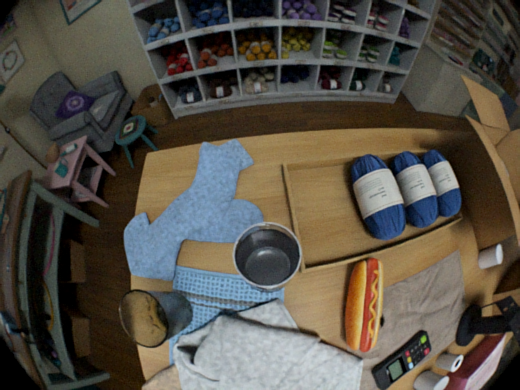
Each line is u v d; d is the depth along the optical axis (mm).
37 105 645
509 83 946
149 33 850
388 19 935
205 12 848
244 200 332
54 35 551
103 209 1158
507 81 983
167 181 363
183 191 351
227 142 394
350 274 269
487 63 887
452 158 346
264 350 190
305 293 260
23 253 333
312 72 1426
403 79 1349
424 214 245
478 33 662
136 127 1163
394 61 1277
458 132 426
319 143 395
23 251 337
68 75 1016
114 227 1091
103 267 941
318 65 1263
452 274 234
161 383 157
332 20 974
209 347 183
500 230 176
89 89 1138
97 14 685
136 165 1342
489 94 248
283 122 1484
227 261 289
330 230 304
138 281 265
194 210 306
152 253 268
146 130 1529
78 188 855
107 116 1118
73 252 841
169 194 348
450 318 185
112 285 887
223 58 1310
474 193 273
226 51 1293
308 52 1332
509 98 1087
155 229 291
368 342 173
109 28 862
